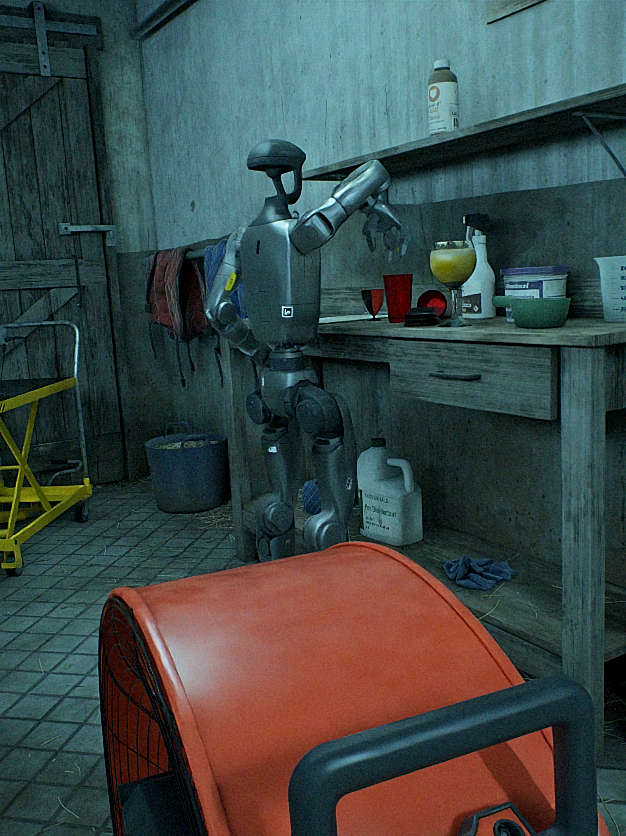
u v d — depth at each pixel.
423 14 2.229
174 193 3.850
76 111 3.776
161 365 4.219
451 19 2.141
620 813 1.441
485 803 0.474
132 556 2.976
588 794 0.441
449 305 2.265
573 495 1.520
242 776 0.461
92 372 3.978
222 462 3.544
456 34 2.132
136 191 4.045
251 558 2.845
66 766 1.681
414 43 2.276
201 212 3.623
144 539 3.169
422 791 0.472
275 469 2.136
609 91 1.505
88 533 3.290
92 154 3.838
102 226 3.863
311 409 1.890
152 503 3.691
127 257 4.057
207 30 3.334
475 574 1.966
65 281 3.837
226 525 3.291
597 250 1.845
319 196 2.793
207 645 0.548
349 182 1.844
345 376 2.804
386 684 0.526
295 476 2.164
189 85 3.550
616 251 1.802
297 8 2.750
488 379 1.649
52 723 1.852
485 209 2.127
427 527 2.421
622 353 1.598
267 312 1.938
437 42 2.197
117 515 3.528
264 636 0.559
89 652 2.206
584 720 0.435
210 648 0.545
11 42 3.593
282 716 0.496
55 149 3.767
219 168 3.412
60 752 1.734
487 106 2.074
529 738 0.510
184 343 3.991
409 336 1.843
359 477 2.348
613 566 1.928
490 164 2.092
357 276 2.662
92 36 3.835
